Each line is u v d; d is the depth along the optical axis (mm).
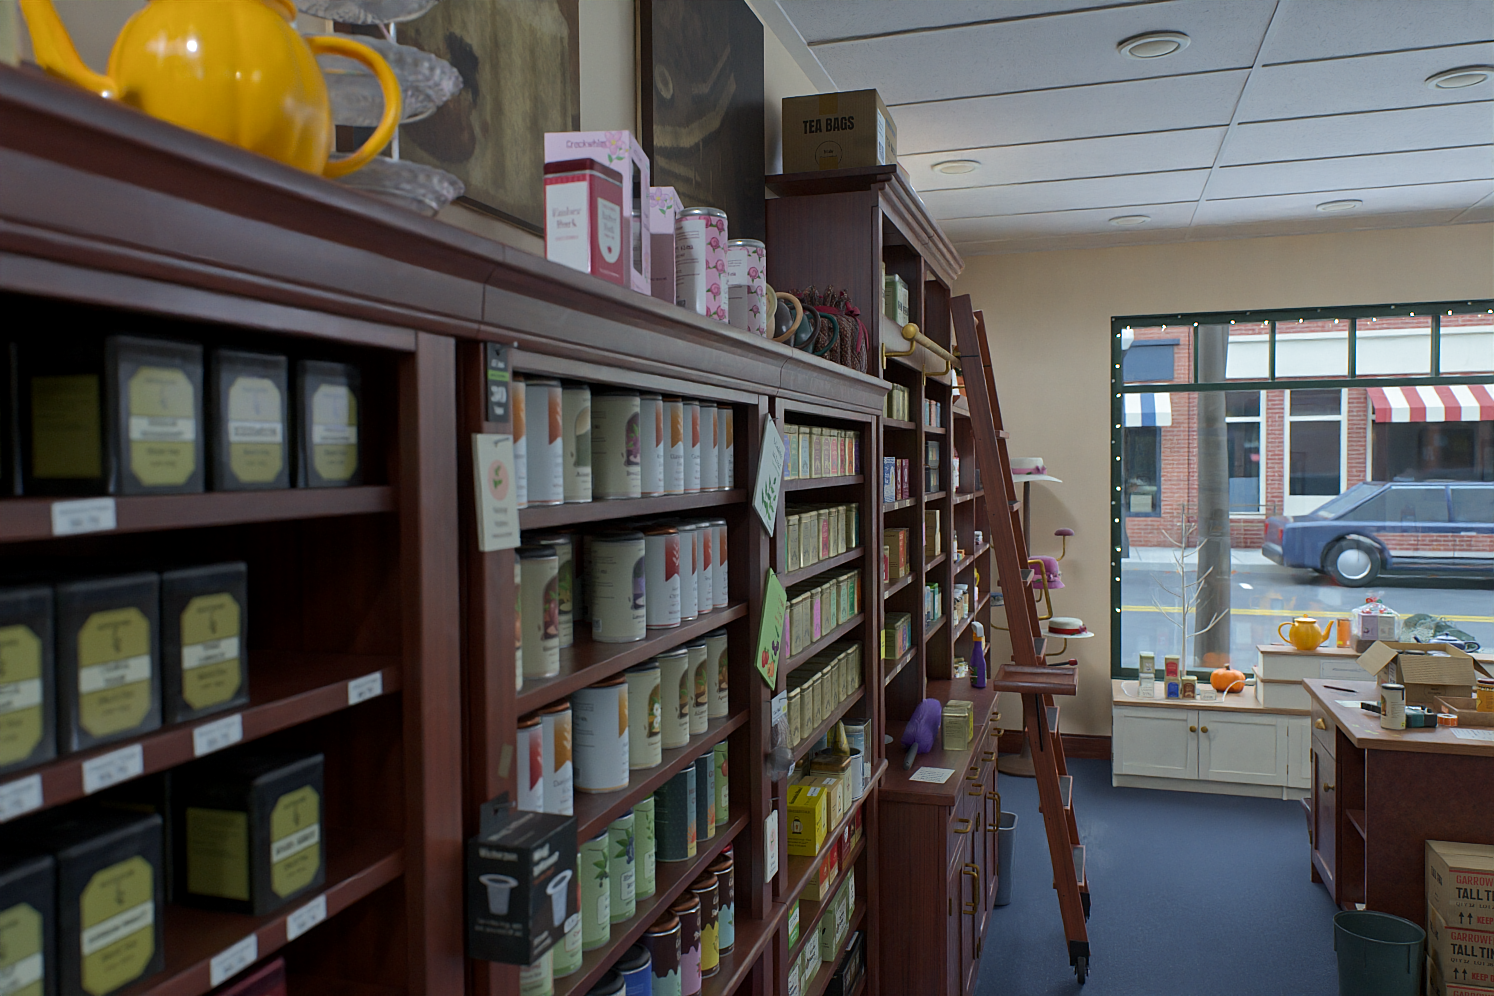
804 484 2159
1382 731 3595
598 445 1389
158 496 676
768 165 2990
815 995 2261
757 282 1749
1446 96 3674
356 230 781
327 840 934
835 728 2507
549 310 1073
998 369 6376
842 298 2483
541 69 1690
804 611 2208
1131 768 5704
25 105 530
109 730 659
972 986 3331
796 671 2348
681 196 2258
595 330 1172
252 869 777
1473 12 2979
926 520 4043
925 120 3865
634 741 1452
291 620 980
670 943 1468
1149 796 5583
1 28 538
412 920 909
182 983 694
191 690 718
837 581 2510
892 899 2811
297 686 824
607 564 1409
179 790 794
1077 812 5339
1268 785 5554
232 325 714
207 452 743
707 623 1622
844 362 2437
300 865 814
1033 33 3082
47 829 669
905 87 3515
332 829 962
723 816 1745
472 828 1002
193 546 1009
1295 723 5472
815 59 3238
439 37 1429
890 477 3112
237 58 751
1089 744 6279
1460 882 3230
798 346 2213
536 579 1174
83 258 591
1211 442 7980
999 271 6358
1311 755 4430
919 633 3484
